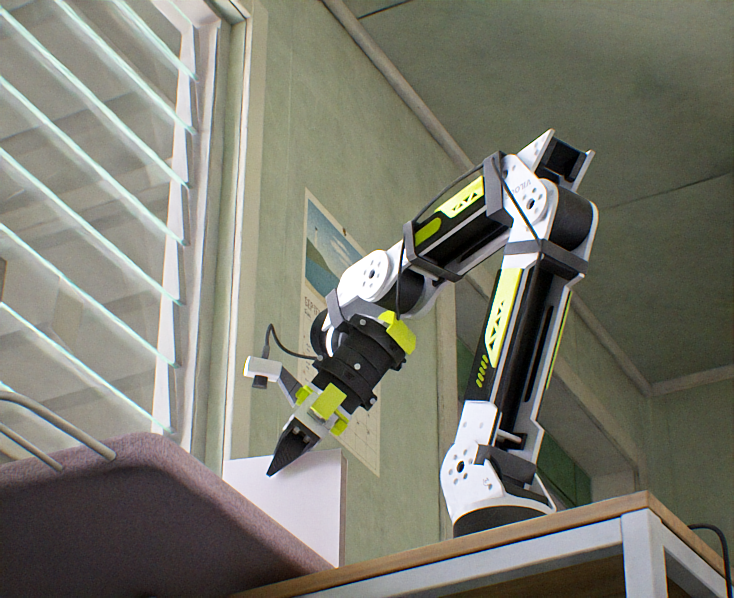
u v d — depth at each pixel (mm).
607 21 3138
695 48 3197
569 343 3815
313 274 2760
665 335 4039
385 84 3229
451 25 3152
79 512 1486
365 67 3163
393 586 1495
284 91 2832
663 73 3258
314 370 2681
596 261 3786
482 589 1535
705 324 3998
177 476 1431
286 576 1594
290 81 2865
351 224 2939
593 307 3941
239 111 2676
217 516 1489
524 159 1759
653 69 3248
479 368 1697
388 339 1890
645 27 3151
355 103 3081
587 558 1422
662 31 3159
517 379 1733
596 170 3511
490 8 3113
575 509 1431
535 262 1696
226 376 2436
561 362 3697
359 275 1923
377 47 3189
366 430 2793
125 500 1465
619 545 1400
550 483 3814
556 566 1435
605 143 3437
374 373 1892
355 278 1928
